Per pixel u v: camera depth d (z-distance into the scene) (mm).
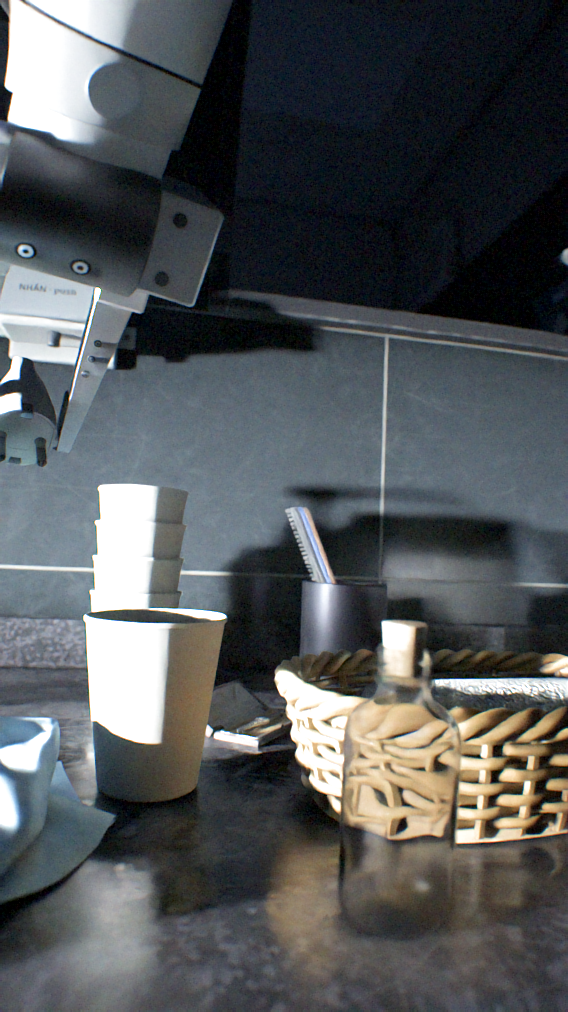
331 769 265
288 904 198
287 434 682
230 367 675
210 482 657
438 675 388
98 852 226
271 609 658
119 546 466
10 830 200
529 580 731
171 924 181
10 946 166
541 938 178
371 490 698
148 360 656
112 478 634
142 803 280
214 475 659
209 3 204
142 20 193
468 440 732
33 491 616
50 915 180
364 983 157
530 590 730
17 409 285
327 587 491
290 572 666
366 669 375
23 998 150
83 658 593
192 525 648
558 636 712
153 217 225
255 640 633
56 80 200
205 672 297
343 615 484
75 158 213
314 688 268
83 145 215
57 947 166
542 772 242
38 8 202
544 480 750
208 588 645
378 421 709
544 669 392
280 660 636
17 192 202
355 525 689
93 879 205
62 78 199
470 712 238
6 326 562
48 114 209
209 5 204
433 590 702
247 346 682
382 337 721
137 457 642
